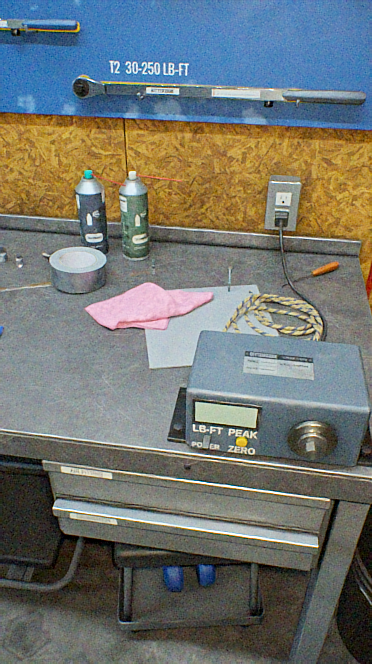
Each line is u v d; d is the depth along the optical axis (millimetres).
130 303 1118
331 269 1242
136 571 1500
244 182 1270
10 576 1508
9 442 855
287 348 809
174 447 812
